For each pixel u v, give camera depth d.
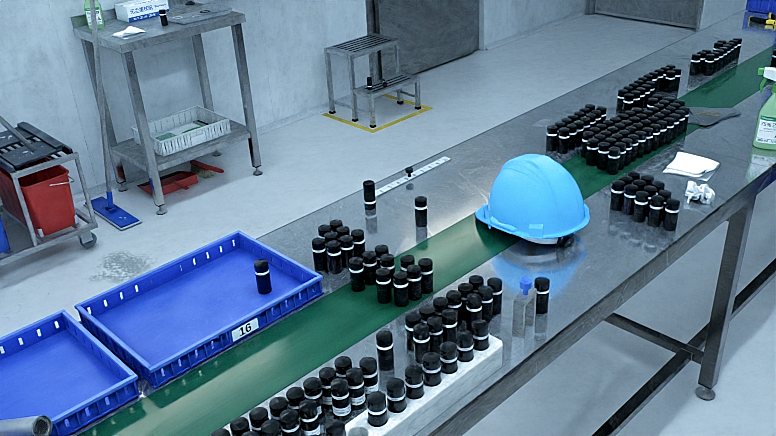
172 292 1.622
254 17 4.321
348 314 1.531
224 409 1.306
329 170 4.079
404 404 1.213
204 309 1.561
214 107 4.323
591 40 5.953
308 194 3.839
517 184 1.690
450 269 1.659
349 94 5.026
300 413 1.201
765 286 2.953
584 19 6.505
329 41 4.763
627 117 2.193
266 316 1.499
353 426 1.187
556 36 6.098
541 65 5.471
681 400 2.429
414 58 5.357
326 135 4.512
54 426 1.247
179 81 4.116
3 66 3.468
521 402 2.454
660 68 2.562
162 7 3.707
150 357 1.432
